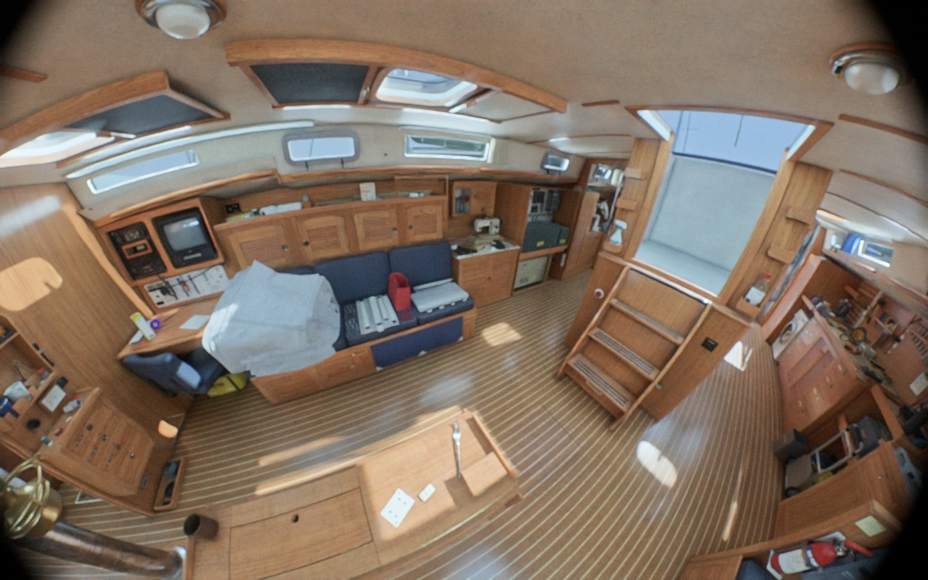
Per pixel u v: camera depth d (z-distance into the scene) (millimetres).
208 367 1078
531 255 2682
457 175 1975
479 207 2407
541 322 2395
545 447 1228
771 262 639
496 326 2327
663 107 567
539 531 819
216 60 306
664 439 1148
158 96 288
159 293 1046
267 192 1500
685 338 1002
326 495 497
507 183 2665
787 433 746
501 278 2617
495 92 707
